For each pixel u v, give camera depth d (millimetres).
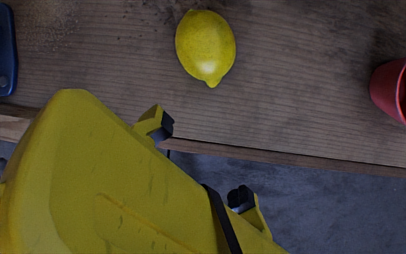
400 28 390
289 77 408
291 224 1423
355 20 389
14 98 410
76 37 393
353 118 421
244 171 1361
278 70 406
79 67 402
